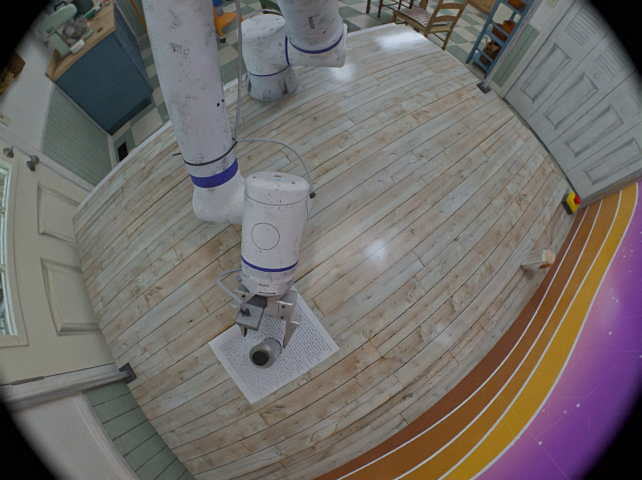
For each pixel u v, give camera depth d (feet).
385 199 2.332
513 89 5.184
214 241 2.244
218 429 1.792
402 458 1.382
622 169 3.011
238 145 2.496
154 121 5.513
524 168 2.453
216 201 1.509
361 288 2.136
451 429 1.362
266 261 1.246
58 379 1.206
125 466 1.197
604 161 3.493
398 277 2.155
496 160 2.466
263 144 2.492
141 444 1.635
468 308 2.069
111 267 2.177
